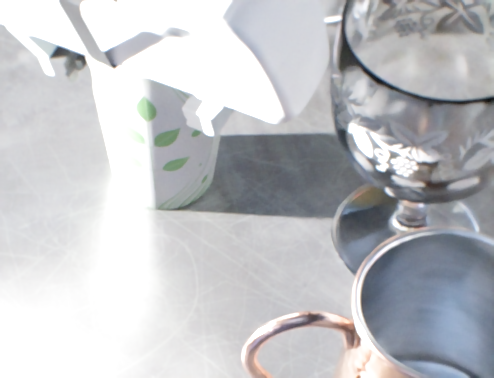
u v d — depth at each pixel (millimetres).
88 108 784
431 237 597
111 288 709
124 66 622
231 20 538
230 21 538
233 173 756
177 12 543
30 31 639
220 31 540
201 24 541
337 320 571
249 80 575
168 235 730
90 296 706
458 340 661
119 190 748
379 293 618
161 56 596
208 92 602
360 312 569
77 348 687
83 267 717
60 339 690
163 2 545
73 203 742
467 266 610
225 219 736
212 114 636
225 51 567
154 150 696
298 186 750
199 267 717
